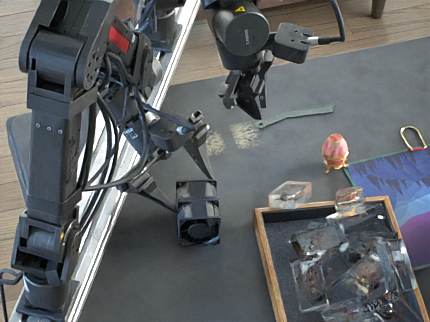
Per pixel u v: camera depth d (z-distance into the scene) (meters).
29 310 1.732
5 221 2.848
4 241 2.809
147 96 1.840
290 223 1.901
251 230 1.897
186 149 1.902
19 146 2.008
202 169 1.896
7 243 2.805
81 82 1.521
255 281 1.832
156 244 1.876
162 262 1.853
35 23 1.539
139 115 1.814
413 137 2.036
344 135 2.037
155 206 1.927
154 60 1.873
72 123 1.574
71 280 1.756
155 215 1.914
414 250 1.874
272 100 2.089
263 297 1.813
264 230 1.858
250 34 1.628
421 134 2.041
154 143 1.790
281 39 1.687
